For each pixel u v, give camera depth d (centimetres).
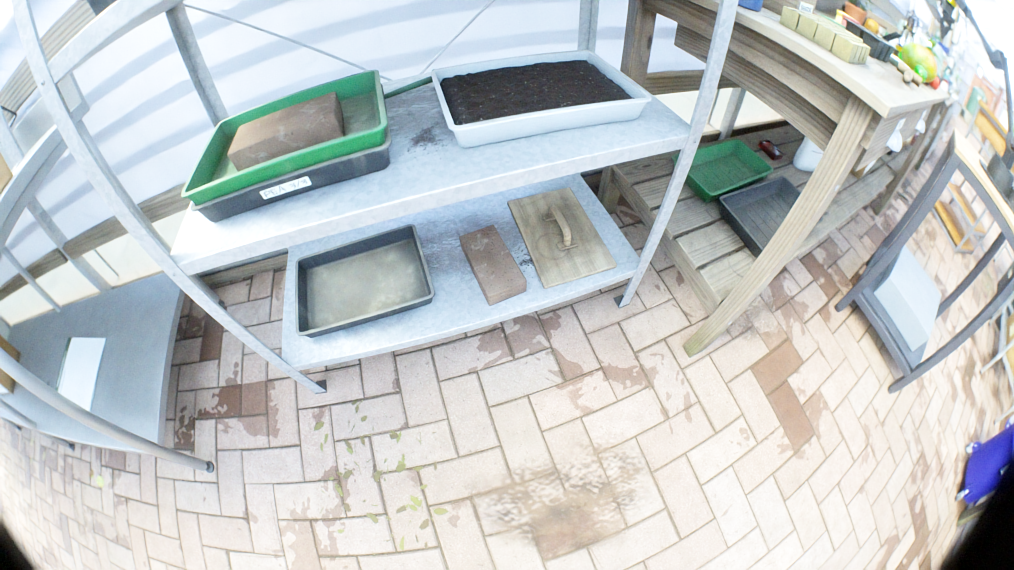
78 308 74.0
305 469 70.1
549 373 88.9
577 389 84.9
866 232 108.1
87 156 24.0
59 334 63.5
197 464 59.2
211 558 43.6
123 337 68.7
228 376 87.3
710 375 82.0
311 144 51.7
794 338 83.7
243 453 70.5
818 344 79.8
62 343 61.1
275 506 61.3
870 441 49.5
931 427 36.0
